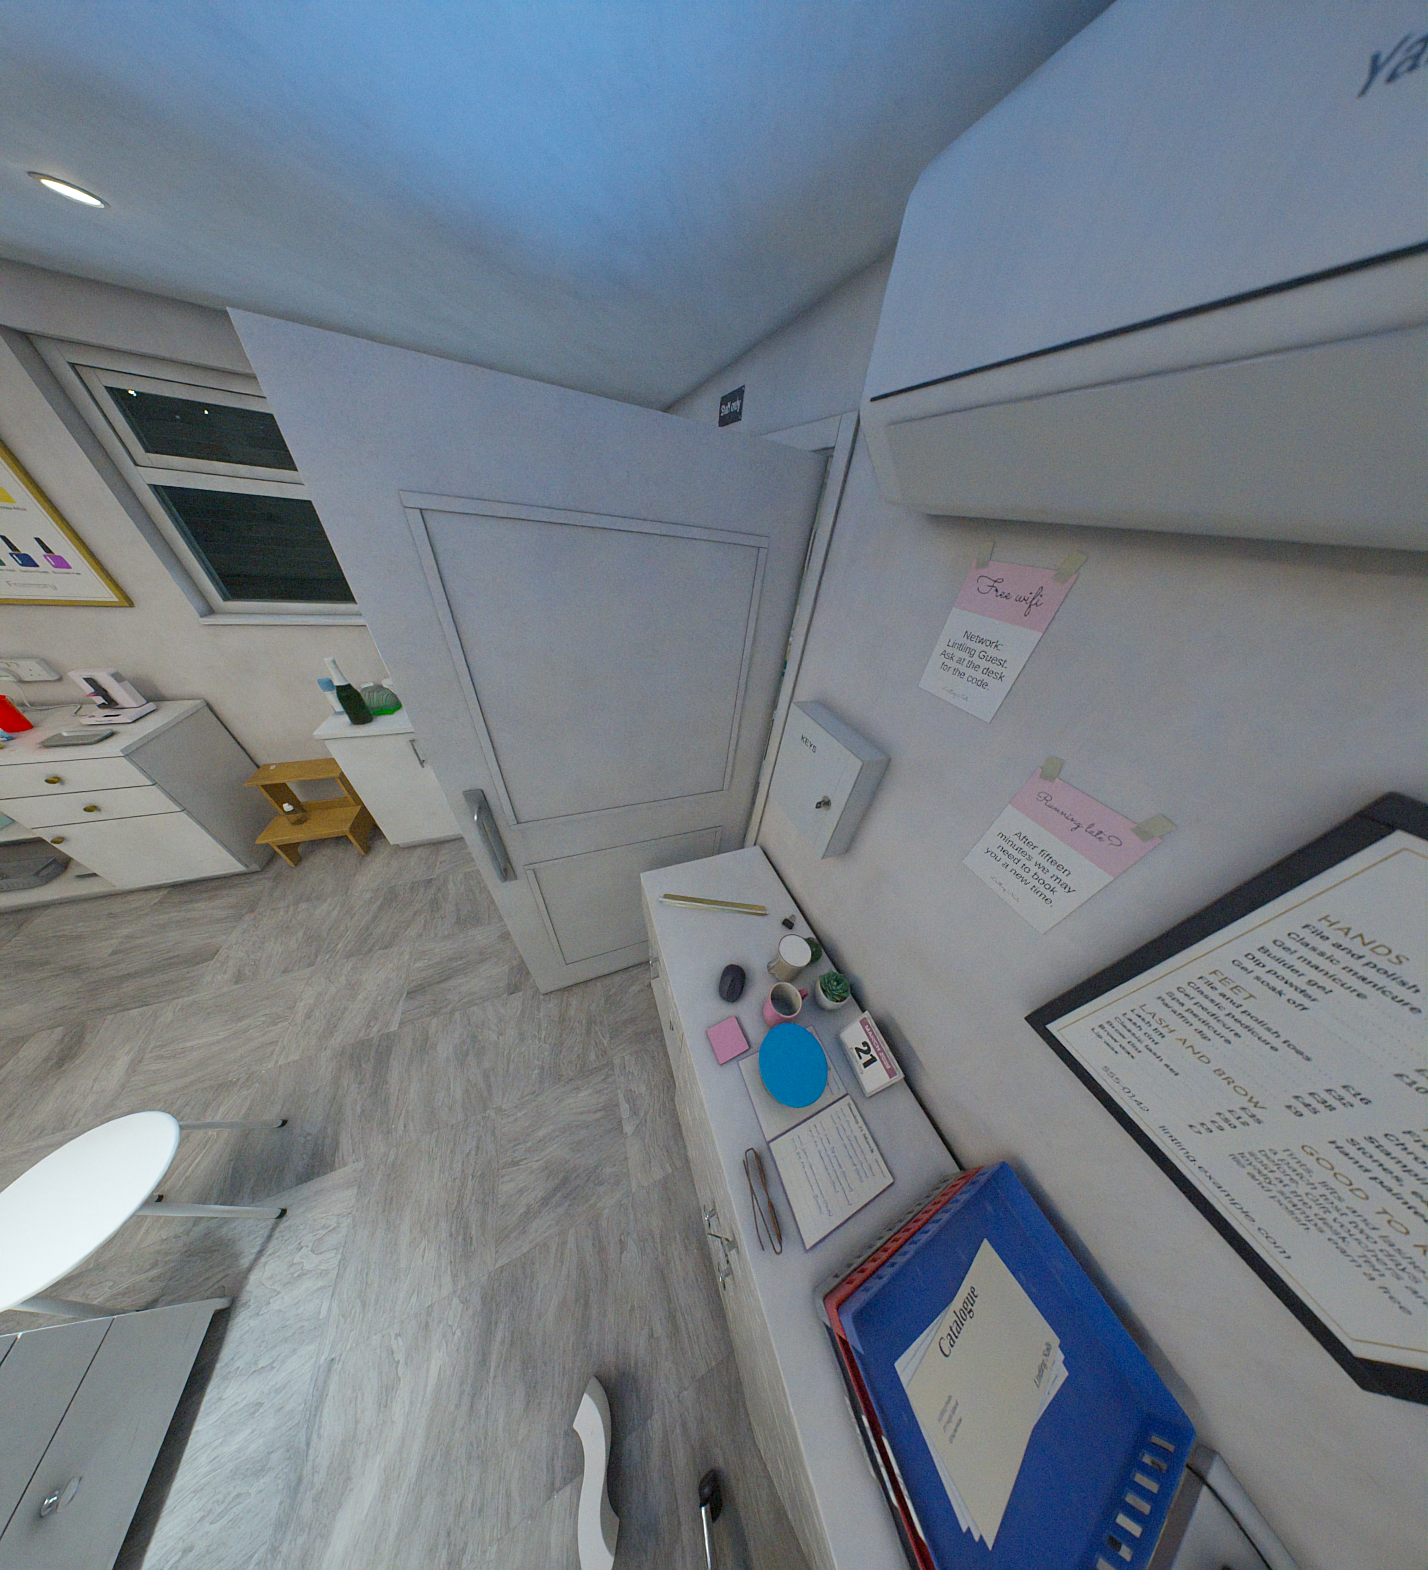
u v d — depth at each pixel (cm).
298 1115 117.5
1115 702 40.4
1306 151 16.8
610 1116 129.8
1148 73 20.6
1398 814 24.7
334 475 50.3
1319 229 16.8
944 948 66.8
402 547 57.8
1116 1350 43.5
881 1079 72.3
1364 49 15.2
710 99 38.9
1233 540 31.2
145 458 129.9
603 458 61.2
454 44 36.9
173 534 142.2
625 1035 151.8
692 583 79.9
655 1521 74.2
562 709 85.5
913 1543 36.0
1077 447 29.2
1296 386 19.1
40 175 62.4
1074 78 23.3
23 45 41.5
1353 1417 30.4
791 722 90.9
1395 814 24.8
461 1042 141.3
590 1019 154.9
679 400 147.4
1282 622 29.5
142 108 47.9
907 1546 38.8
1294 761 29.9
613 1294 98.1
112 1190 74.7
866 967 88.7
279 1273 92.6
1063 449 30.0
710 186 49.6
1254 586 30.5
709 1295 100.1
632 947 163.9
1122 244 22.7
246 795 184.0
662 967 101.2
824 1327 50.2
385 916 178.0
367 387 46.8
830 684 86.9
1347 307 16.8
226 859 171.3
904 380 38.4
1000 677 51.4
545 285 79.1
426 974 159.5
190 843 160.9
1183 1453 36.3
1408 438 17.6
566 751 92.6
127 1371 67.2
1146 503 28.3
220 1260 92.7
